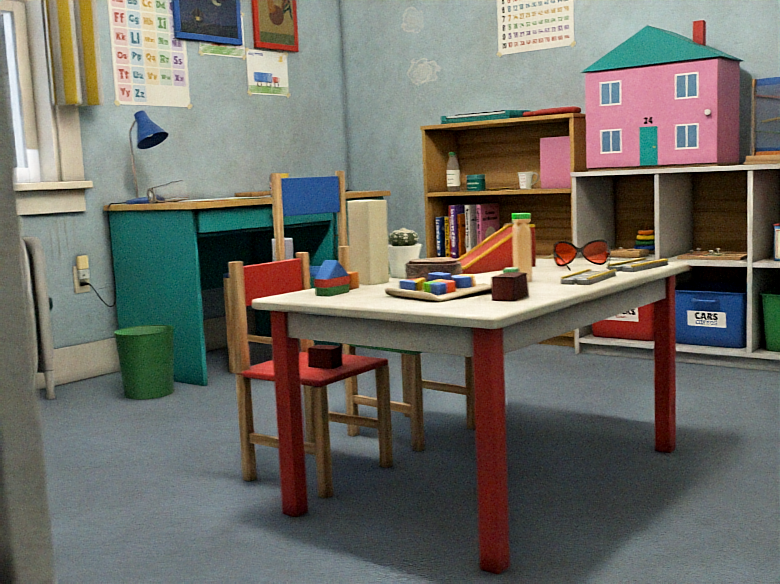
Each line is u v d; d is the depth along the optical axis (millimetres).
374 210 2207
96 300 3782
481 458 1743
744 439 2540
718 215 3740
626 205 3986
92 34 3559
